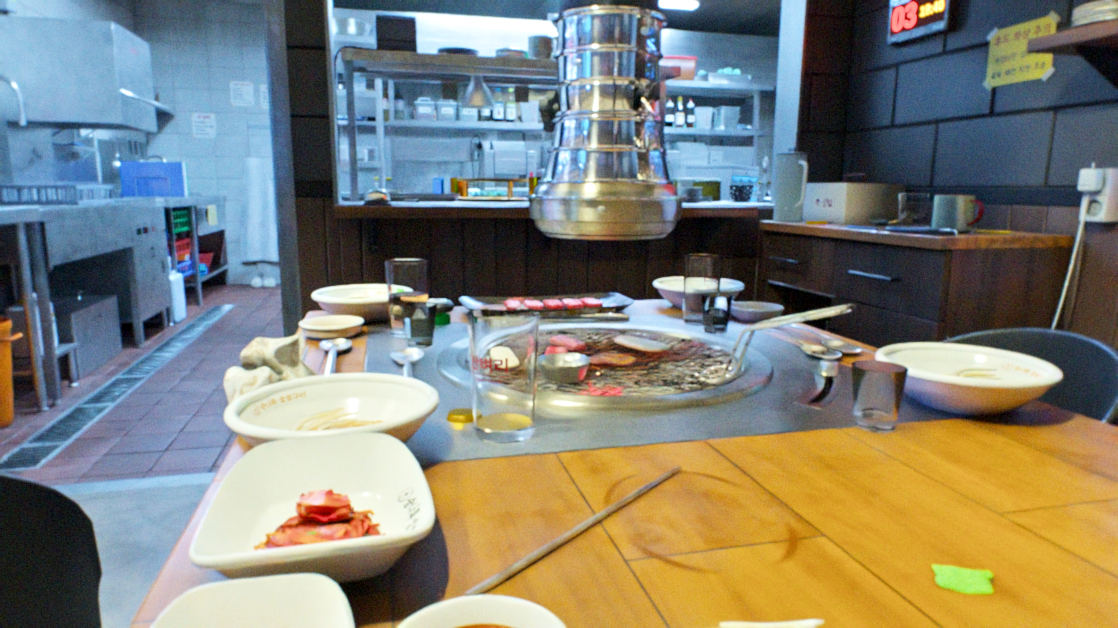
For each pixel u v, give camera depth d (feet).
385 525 1.440
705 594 1.259
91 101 12.880
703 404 2.349
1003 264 5.593
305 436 1.629
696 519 1.544
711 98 25.335
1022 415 2.277
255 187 22.075
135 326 13.571
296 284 7.286
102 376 11.663
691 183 9.237
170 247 16.537
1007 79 6.278
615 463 1.855
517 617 1.085
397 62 8.113
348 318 3.506
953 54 6.861
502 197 9.695
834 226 6.742
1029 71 6.063
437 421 2.177
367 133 22.734
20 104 11.764
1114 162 5.396
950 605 1.232
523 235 7.776
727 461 1.874
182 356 13.069
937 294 5.541
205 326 15.902
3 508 2.678
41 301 9.828
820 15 8.175
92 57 12.762
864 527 1.514
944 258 5.459
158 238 14.943
